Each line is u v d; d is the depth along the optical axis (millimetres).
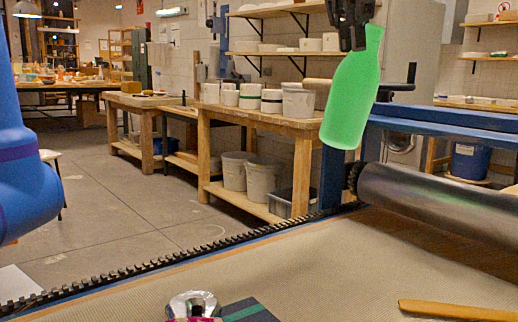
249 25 3389
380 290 551
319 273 594
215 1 3543
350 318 490
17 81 5241
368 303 520
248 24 3398
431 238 735
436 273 606
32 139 791
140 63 8316
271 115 2437
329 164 854
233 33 3584
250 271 594
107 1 12522
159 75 4730
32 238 2547
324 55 2465
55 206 852
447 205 699
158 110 3986
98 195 3391
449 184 720
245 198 2965
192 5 4085
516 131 614
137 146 4628
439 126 676
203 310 467
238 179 3087
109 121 4713
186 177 4005
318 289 551
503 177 4123
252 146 3454
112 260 2302
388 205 801
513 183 3686
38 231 2652
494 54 3852
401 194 767
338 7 653
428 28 2756
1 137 737
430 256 661
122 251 2415
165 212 3060
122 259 2318
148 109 3893
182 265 608
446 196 705
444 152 4498
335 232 744
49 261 2267
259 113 2517
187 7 4134
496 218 638
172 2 4413
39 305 504
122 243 2520
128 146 4612
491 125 641
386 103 800
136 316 481
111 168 4243
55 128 6521
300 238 713
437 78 4544
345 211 869
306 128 2176
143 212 3045
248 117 2558
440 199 710
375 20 2420
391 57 2557
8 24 10789
